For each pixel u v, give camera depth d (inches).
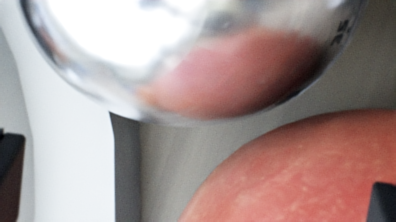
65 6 7.00
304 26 7.45
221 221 7.49
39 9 7.19
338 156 7.47
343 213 7.10
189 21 6.94
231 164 7.96
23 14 7.47
